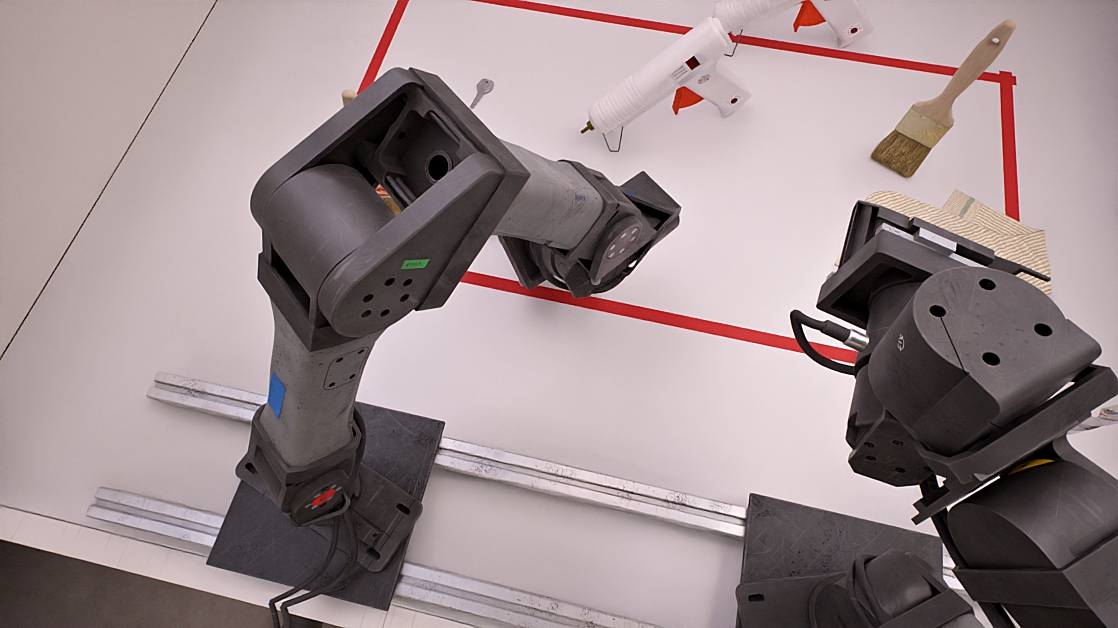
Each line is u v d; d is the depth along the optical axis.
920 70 0.856
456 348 0.707
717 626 0.596
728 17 0.811
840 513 0.601
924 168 0.795
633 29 0.890
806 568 0.582
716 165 0.799
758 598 0.572
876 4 0.903
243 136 0.823
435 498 0.644
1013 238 0.741
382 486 0.603
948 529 0.338
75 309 0.729
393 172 0.336
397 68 0.317
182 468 0.658
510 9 0.907
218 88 0.854
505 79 0.857
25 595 1.434
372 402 0.683
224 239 0.763
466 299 0.730
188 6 0.867
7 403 0.687
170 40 0.848
